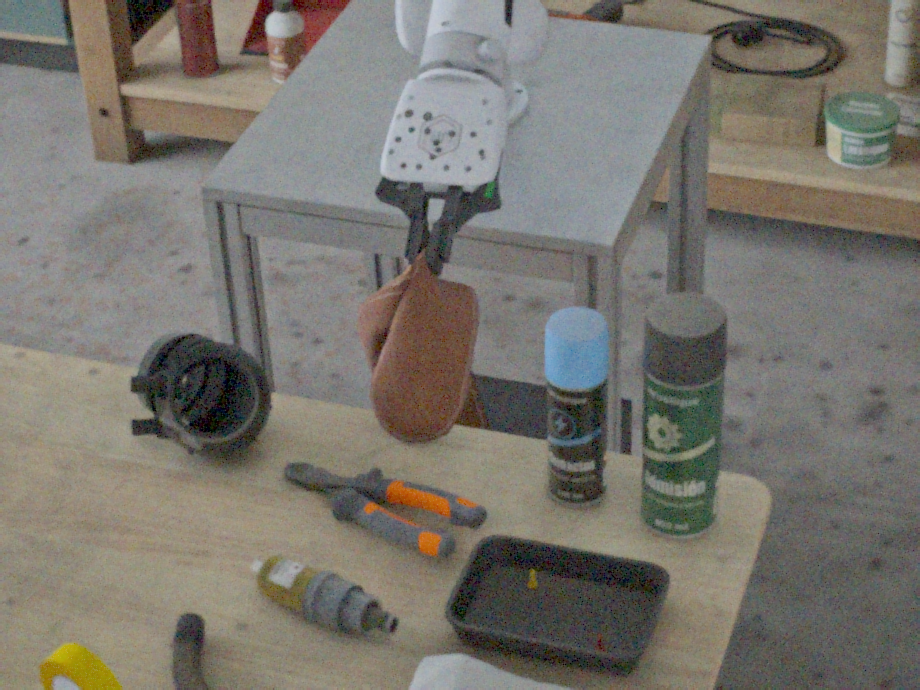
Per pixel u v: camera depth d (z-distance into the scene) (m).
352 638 1.569
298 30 3.366
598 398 1.625
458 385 1.745
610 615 1.573
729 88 3.351
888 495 2.741
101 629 1.586
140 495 1.719
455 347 1.744
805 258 3.218
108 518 1.696
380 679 1.532
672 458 1.598
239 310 2.151
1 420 1.811
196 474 1.739
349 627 1.555
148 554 1.657
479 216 2.002
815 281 3.164
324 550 1.654
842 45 3.463
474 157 1.742
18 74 3.836
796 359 3.001
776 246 3.249
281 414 1.803
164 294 3.206
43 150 3.594
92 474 1.744
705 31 3.520
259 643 1.568
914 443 2.829
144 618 1.595
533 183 2.048
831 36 3.477
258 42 3.545
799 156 3.166
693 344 1.531
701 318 1.546
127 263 3.283
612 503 1.687
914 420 2.871
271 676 1.538
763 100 3.224
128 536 1.676
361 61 2.276
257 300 2.168
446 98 1.767
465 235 1.999
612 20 3.507
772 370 2.981
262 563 1.598
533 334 3.079
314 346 3.076
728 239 3.270
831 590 2.594
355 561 1.642
